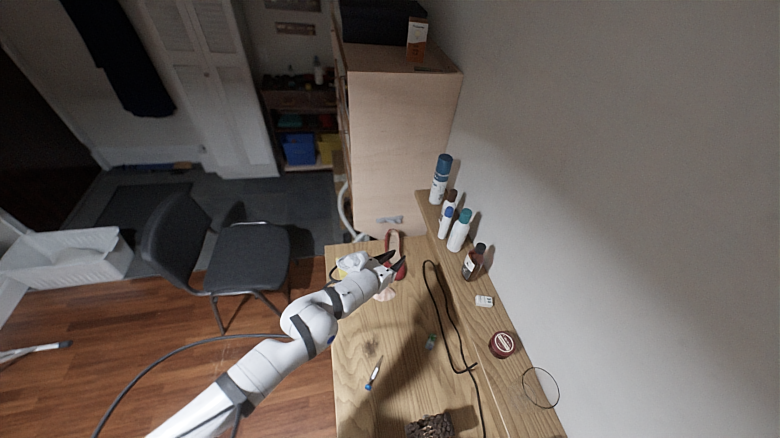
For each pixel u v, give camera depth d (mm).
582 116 496
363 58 963
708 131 334
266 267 1651
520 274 717
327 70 2464
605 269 484
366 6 982
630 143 422
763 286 304
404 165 1094
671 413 406
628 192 433
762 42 287
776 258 293
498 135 746
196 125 2295
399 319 1100
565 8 507
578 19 484
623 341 466
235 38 1944
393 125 958
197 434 382
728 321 335
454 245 885
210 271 1599
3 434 1402
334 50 1428
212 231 1759
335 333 515
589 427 554
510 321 774
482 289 831
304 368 1750
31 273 1742
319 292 558
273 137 2749
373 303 1131
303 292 2080
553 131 563
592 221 499
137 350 1711
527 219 668
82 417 1479
